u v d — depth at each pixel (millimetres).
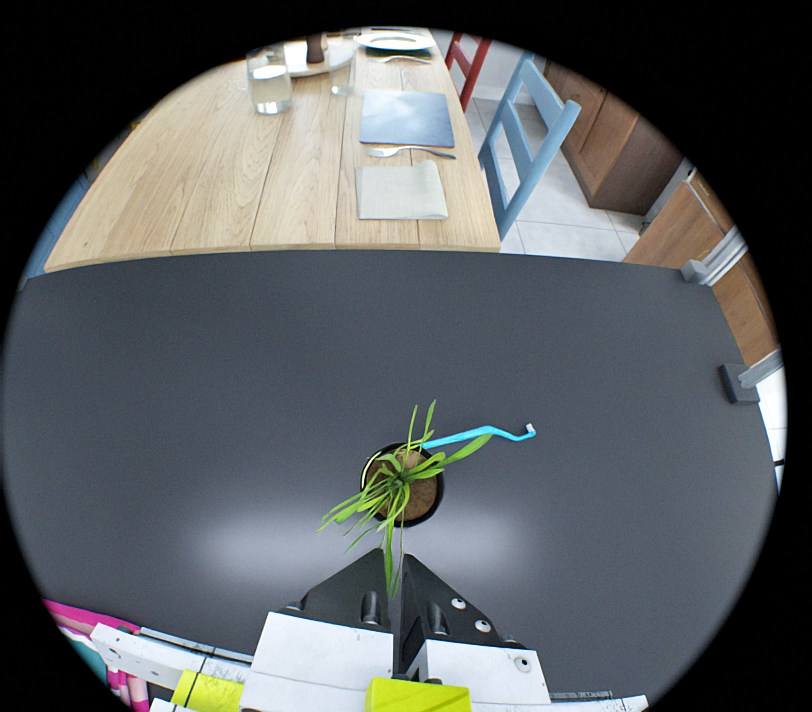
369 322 432
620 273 487
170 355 403
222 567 322
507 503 357
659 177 1552
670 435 393
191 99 799
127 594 305
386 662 102
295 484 355
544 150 645
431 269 468
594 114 1562
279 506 346
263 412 382
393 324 432
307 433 375
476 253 484
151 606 303
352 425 381
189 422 374
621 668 298
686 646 304
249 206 613
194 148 689
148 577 313
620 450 383
